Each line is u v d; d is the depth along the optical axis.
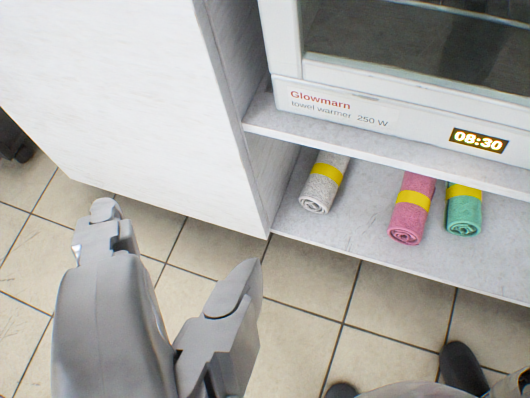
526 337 0.820
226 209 0.804
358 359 0.848
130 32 0.449
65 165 0.928
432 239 0.817
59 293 0.153
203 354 0.157
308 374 0.847
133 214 1.059
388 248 0.820
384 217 0.849
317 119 0.555
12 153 1.102
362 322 0.879
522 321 0.835
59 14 0.462
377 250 0.821
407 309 0.879
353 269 0.931
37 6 0.462
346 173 0.903
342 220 0.858
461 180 0.501
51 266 1.023
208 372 0.164
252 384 0.851
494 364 0.807
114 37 0.466
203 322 0.175
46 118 0.736
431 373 0.817
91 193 1.103
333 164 0.854
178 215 1.043
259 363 0.868
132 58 0.490
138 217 1.054
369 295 0.902
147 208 1.062
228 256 0.980
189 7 0.388
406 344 0.848
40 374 0.907
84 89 0.595
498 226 0.810
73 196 1.106
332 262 0.944
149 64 0.488
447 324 0.854
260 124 0.562
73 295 0.150
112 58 0.503
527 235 0.794
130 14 0.423
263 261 0.965
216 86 0.481
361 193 0.879
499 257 0.784
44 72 0.592
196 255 0.991
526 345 0.813
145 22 0.427
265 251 0.975
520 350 0.810
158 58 0.473
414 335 0.854
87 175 0.932
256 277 0.211
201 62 0.453
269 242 0.983
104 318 0.139
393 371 0.828
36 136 0.835
